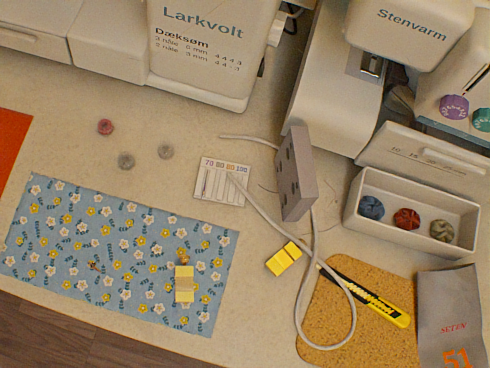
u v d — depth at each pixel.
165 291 0.595
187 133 0.662
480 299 0.639
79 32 0.583
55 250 0.593
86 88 0.665
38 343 1.315
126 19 0.596
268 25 0.511
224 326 0.592
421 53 0.492
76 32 0.583
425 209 0.666
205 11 0.502
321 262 0.615
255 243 0.628
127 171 0.636
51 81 0.663
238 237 0.627
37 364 1.296
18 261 0.583
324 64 0.603
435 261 0.648
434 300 0.602
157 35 0.562
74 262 0.592
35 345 1.312
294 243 0.633
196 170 0.648
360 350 0.598
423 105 0.530
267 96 0.693
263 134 0.674
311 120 0.596
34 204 0.607
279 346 0.591
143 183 0.634
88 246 0.600
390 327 0.611
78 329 1.343
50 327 1.334
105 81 0.672
